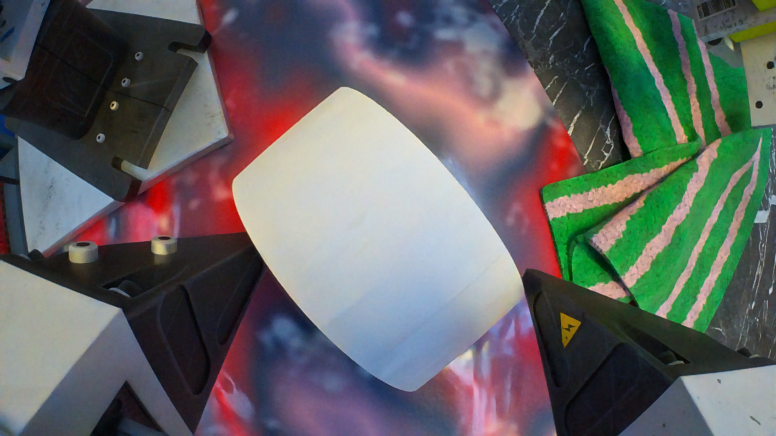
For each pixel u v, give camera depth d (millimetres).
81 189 180
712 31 73
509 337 175
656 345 51
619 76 173
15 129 178
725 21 67
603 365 54
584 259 170
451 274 79
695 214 152
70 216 179
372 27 195
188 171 190
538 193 182
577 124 185
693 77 182
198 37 176
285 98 192
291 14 198
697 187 146
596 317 62
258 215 82
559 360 71
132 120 172
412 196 76
